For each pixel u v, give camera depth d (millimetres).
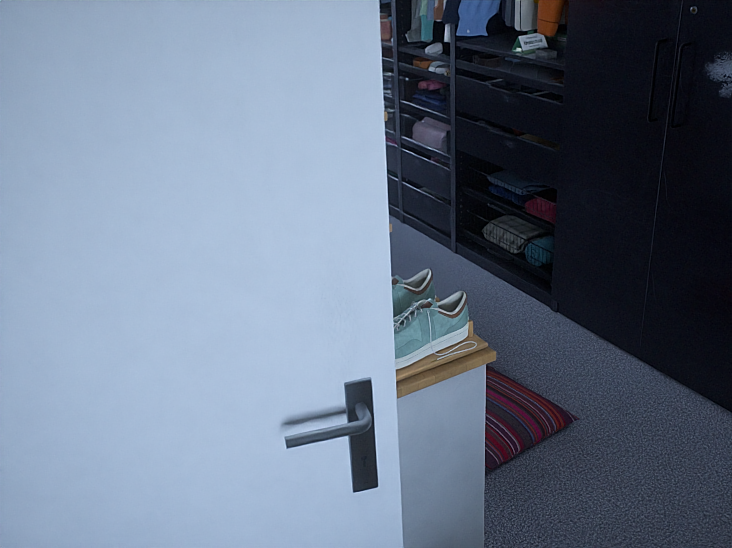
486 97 3491
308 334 1098
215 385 1093
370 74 966
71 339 1010
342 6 924
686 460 2576
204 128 941
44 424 1050
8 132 887
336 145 993
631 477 2517
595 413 2817
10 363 1002
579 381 2996
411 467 1791
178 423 1104
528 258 3677
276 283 1052
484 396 1830
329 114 974
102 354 1029
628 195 2883
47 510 1107
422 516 1873
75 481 1099
